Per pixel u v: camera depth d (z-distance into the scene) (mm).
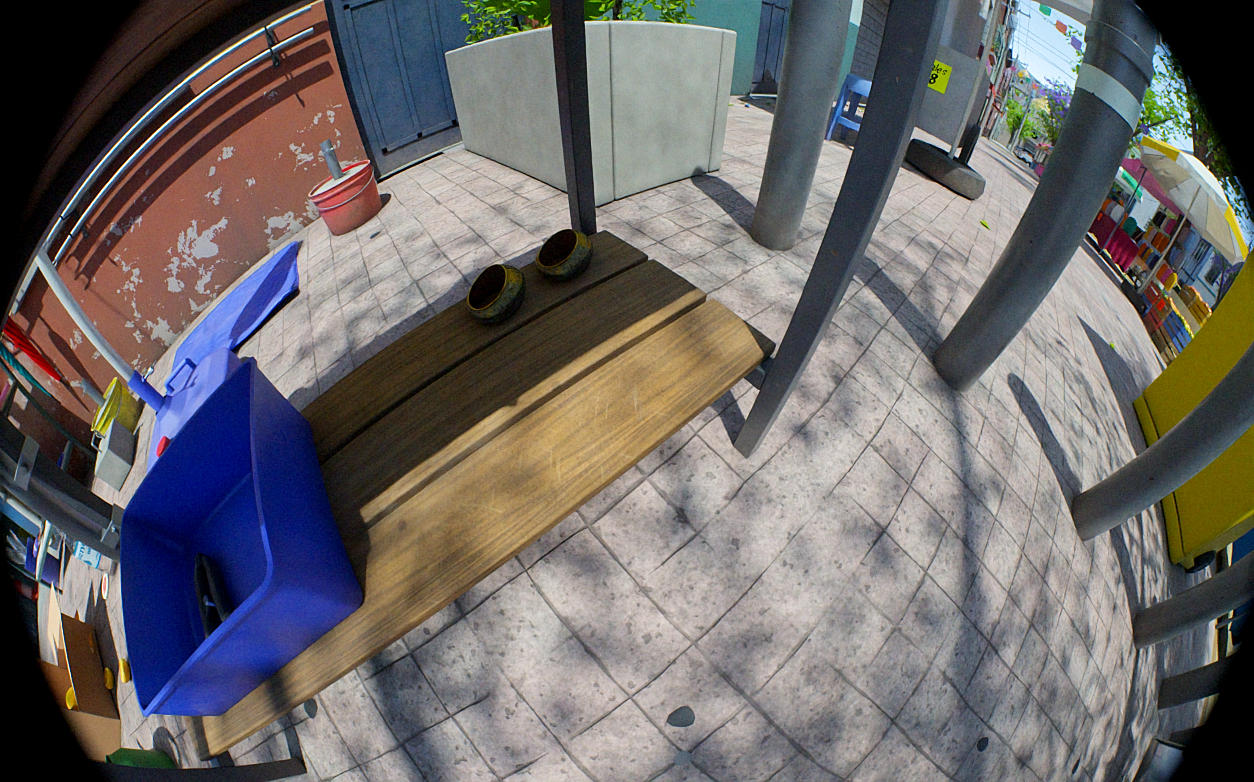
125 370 246
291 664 194
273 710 160
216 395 220
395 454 321
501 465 318
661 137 864
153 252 490
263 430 216
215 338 727
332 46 609
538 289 447
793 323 322
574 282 453
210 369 500
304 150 867
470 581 263
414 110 1147
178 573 190
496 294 444
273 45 403
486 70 831
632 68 642
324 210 872
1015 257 368
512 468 317
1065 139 171
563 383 369
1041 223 290
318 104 767
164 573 164
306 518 224
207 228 693
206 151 484
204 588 194
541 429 338
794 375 360
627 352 389
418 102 1133
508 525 289
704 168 1060
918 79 111
